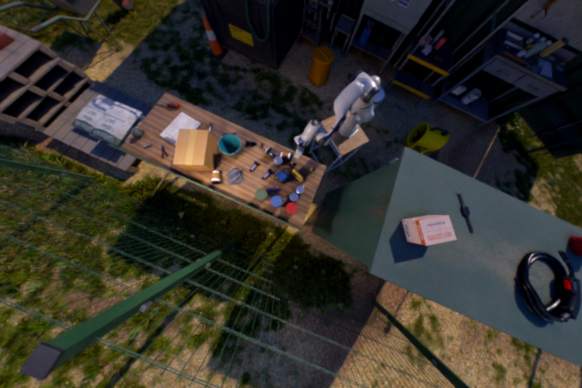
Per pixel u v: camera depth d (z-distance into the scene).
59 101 1.856
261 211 1.078
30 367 0.355
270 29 1.952
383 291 1.976
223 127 1.253
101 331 0.459
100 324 0.458
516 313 0.651
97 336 0.453
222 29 2.206
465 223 0.711
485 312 0.636
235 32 2.176
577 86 2.200
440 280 0.641
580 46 1.873
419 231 0.591
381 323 1.891
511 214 0.752
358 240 0.848
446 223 0.599
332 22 2.615
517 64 1.855
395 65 2.780
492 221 0.731
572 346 0.650
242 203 1.070
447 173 0.756
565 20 1.759
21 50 1.540
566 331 0.661
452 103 2.579
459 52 2.367
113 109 1.704
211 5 1.977
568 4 1.669
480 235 0.707
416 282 0.627
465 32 2.162
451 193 0.735
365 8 2.066
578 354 0.646
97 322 0.459
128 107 1.771
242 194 1.160
